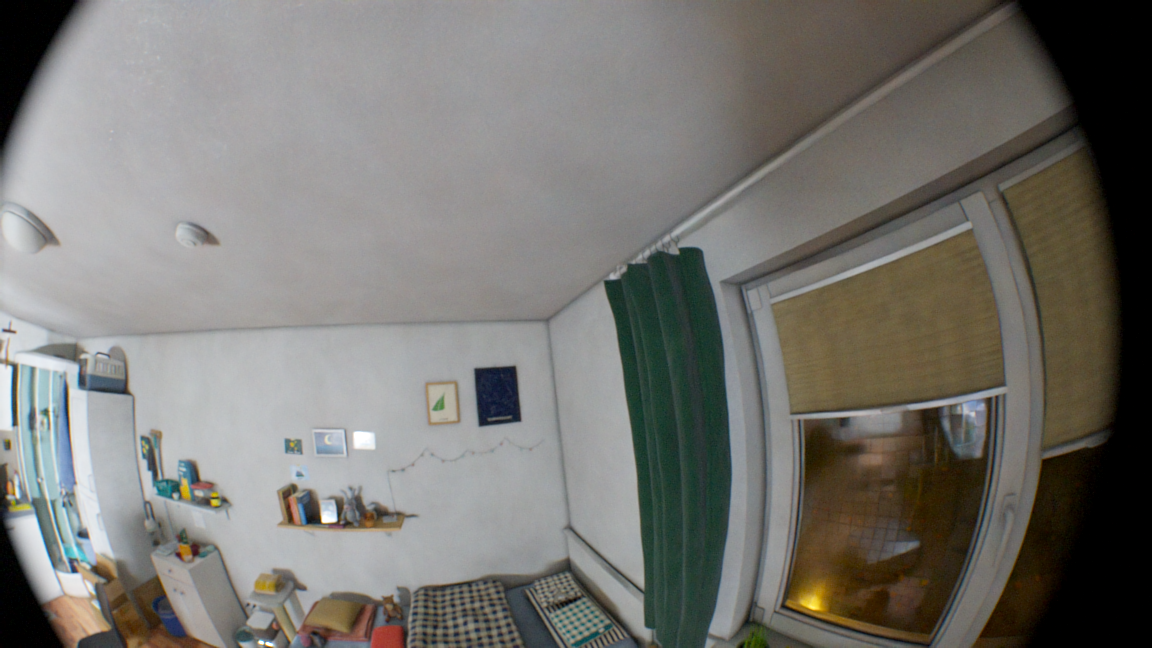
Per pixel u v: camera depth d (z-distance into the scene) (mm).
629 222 805
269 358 1203
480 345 1794
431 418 1557
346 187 470
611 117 414
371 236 683
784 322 574
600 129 445
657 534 618
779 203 482
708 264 726
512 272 1107
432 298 1278
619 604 1003
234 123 186
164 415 650
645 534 675
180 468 599
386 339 1563
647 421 701
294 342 1303
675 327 615
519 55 279
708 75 294
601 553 1289
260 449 1042
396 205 583
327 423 1294
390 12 162
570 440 1696
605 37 251
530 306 1622
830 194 351
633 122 424
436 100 334
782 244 495
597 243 933
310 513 1033
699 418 593
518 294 1386
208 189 262
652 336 663
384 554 1204
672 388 624
